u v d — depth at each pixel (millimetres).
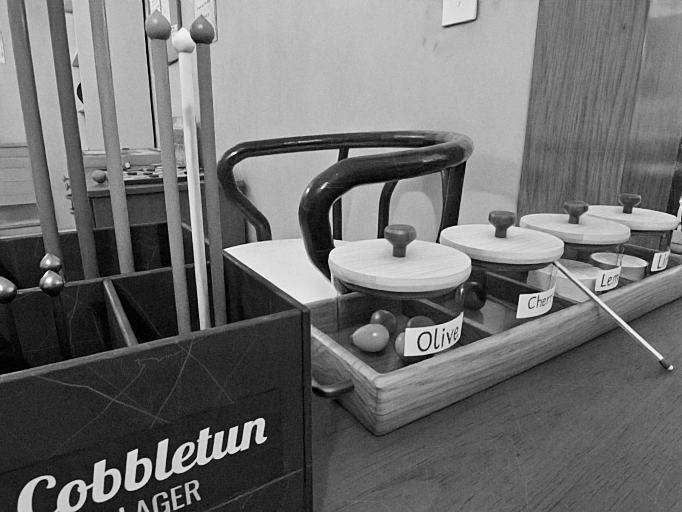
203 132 130
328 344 240
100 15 167
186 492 118
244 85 1449
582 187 558
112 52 2466
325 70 1037
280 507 139
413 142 736
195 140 148
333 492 179
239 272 166
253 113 1420
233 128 1587
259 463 129
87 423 100
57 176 3856
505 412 230
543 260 273
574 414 228
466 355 232
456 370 230
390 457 198
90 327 162
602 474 187
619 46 495
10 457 93
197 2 1719
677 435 211
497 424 221
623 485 181
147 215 1396
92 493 104
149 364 105
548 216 382
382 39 855
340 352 231
